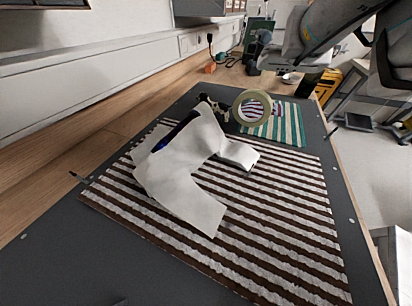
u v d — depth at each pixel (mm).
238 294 172
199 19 794
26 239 216
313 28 245
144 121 450
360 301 170
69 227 228
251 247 206
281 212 241
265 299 169
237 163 317
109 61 349
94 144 373
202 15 543
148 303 169
